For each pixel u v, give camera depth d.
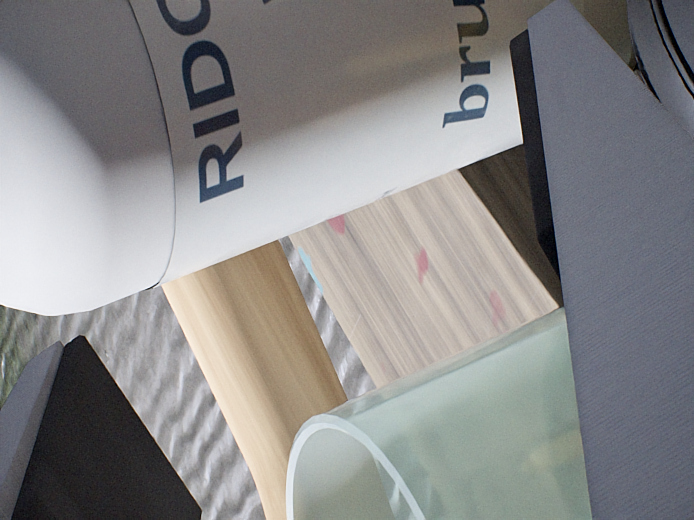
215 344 0.560
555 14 0.138
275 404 0.544
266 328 0.555
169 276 0.446
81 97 0.409
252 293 0.560
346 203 0.464
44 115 0.407
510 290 0.584
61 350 0.151
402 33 0.444
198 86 0.421
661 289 0.093
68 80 0.409
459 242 0.603
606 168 0.109
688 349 0.086
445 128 0.462
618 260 0.098
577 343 0.094
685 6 0.352
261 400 0.546
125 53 0.414
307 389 0.546
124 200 0.418
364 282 0.668
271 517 0.539
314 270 0.701
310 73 0.434
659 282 0.093
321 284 0.699
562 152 0.115
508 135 0.482
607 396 0.088
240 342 0.555
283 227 0.456
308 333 0.560
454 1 0.451
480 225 0.590
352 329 0.686
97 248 0.421
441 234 0.612
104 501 0.141
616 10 0.476
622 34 0.481
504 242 0.580
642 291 0.094
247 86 0.426
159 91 0.417
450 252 0.610
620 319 0.093
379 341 0.670
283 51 0.430
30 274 0.423
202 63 0.421
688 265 0.093
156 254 0.433
